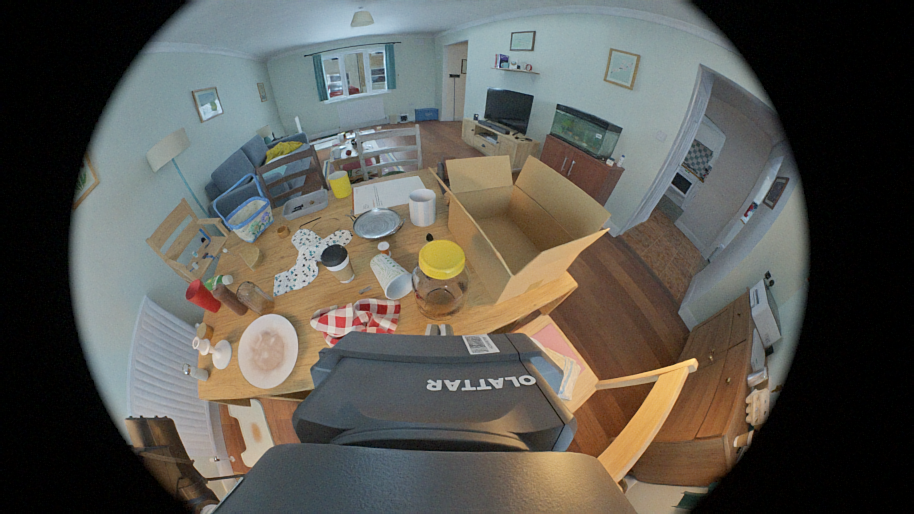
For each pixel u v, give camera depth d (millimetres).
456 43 2637
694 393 352
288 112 3157
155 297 470
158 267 539
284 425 690
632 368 893
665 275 1399
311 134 3836
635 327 1089
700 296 876
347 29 1797
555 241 505
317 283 503
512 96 2046
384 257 496
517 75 1955
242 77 1372
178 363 462
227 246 592
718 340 444
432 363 74
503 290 420
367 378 61
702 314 842
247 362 323
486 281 490
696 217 1641
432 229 644
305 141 2438
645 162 1146
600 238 1720
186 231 701
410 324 441
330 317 391
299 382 330
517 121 2200
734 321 373
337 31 1776
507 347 82
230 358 325
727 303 586
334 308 441
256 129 2130
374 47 2771
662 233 1869
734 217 922
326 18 1143
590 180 1493
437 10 1412
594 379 557
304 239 609
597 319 1168
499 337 93
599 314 1193
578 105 1495
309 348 386
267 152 1964
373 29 2071
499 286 432
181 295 716
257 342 367
